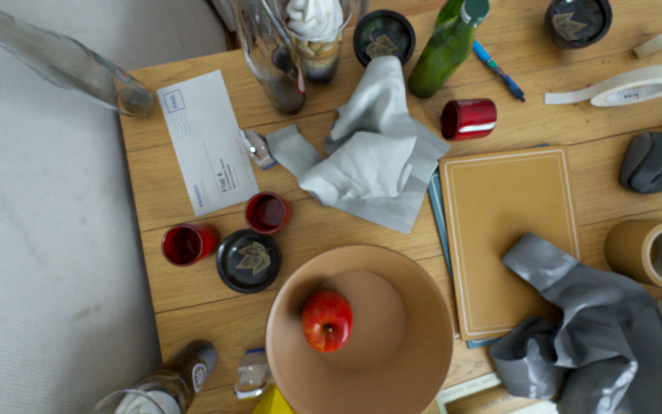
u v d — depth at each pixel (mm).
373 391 352
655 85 352
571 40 388
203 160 392
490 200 384
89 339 305
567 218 383
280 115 397
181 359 324
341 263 358
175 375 296
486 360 384
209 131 394
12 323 240
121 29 468
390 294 379
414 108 398
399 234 391
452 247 381
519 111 398
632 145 389
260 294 387
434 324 340
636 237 354
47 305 270
